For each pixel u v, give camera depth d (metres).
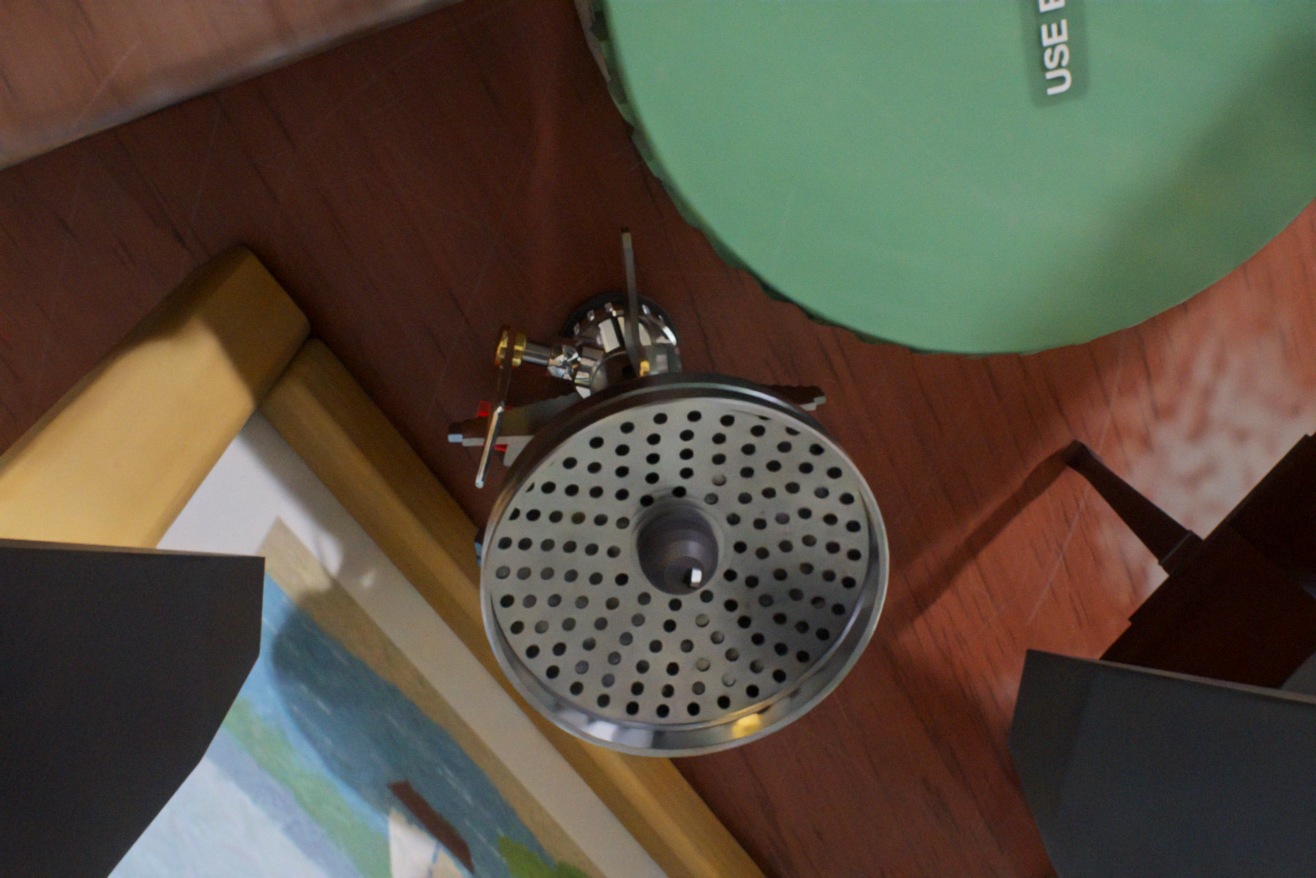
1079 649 0.263
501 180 0.210
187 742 0.099
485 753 0.210
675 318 0.223
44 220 0.203
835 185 0.137
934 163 0.137
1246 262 0.233
